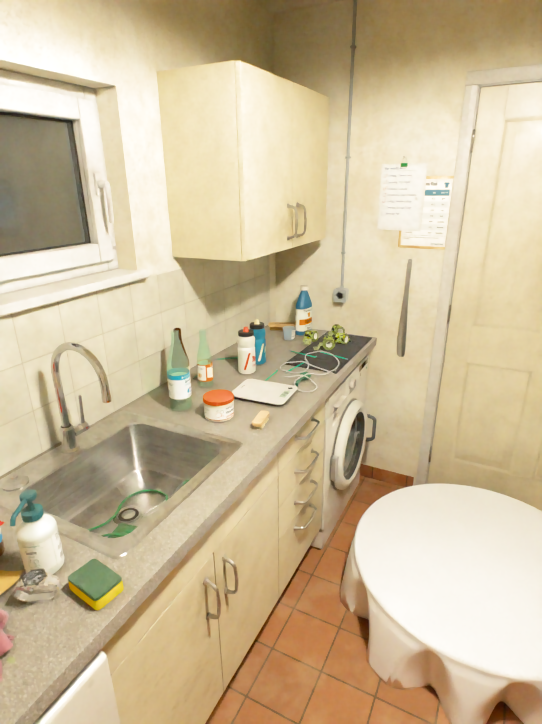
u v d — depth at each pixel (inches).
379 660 65.23
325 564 85.10
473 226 82.34
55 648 31.93
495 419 92.10
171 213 68.49
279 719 60.68
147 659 41.84
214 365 80.96
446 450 98.91
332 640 71.01
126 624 38.27
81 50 51.66
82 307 57.35
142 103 60.83
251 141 61.70
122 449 60.72
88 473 56.02
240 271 89.63
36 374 53.06
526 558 72.28
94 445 56.56
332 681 65.19
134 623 39.23
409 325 93.48
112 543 41.06
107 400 49.03
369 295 95.21
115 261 65.43
